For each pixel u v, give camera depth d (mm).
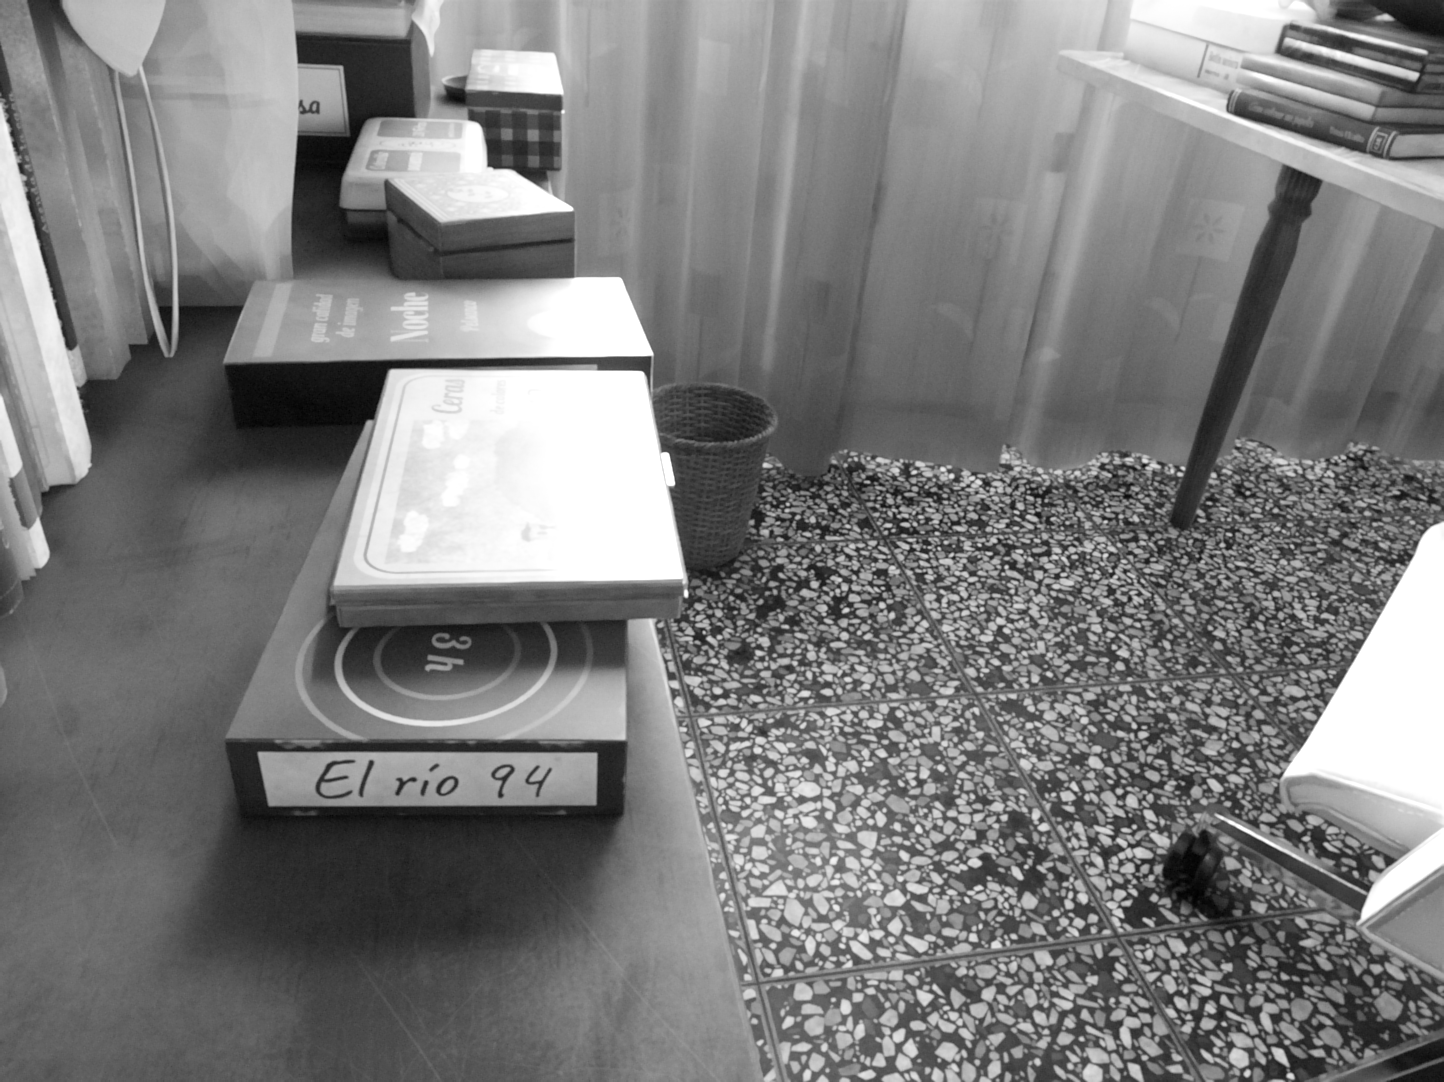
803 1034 1054
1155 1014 1102
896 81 1685
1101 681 1554
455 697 312
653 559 349
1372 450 2281
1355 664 891
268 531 428
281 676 314
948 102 1687
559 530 360
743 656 1540
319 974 267
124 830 299
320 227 746
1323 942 1194
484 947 277
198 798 311
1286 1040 1088
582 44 1527
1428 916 664
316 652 324
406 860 298
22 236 400
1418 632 886
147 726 333
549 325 543
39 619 372
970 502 1964
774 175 1777
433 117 1048
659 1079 251
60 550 407
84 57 492
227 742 291
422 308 549
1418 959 681
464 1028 258
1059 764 1402
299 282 567
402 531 352
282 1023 255
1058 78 1650
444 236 592
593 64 1535
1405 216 1892
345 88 847
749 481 1640
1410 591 963
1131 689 1543
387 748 297
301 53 829
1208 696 1543
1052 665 1577
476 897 289
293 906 283
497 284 586
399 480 379
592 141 1592
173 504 439
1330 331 2014
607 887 295
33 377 420
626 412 437
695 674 1499
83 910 277
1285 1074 1056
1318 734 798
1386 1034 1102
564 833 310
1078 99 1658
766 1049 1038
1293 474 2158
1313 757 770
